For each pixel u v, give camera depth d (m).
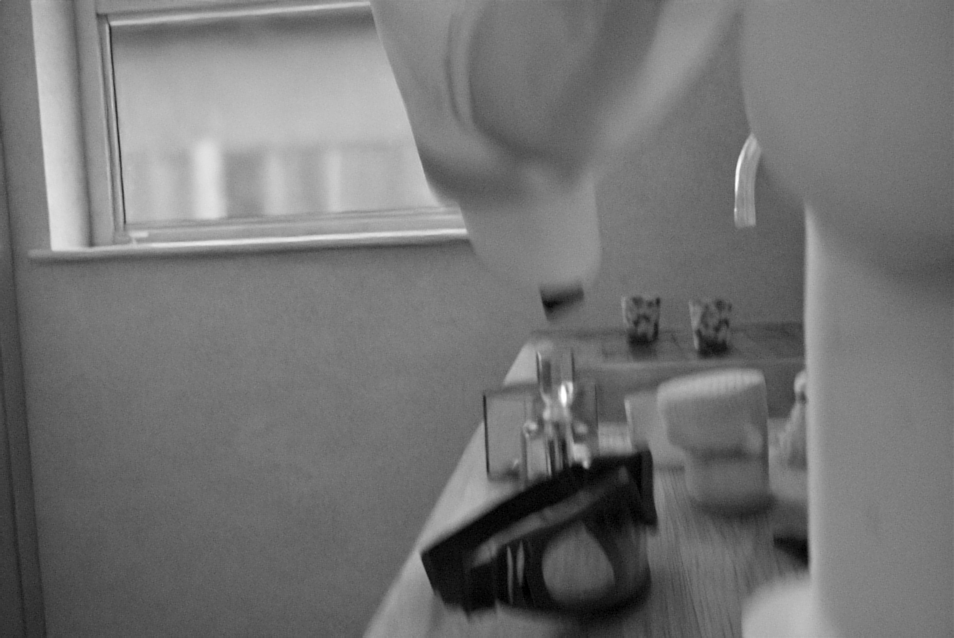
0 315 2.079
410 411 2.064
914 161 0.191
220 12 2.226
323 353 2.075
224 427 2.116
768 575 0.615
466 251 2.020
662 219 1.968
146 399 2.131
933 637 0.280
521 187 0.375
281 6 2.208
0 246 2.089
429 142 0.376
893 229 0.206
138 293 2.112
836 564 0.302
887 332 0.279
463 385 2.046
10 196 2.127
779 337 1.740
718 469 0.743
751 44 0.212
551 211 0.387
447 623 0.565
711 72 1.931
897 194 0.197
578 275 0.415
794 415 0.881
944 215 0.198
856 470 0.291
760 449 0.726
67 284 2.129
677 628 0.543
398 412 2.067
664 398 0.718
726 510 0.752
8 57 2.100
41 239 2.127
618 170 1.969
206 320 2.099
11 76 2.103
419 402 2.060
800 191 0.216
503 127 0.313
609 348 1.723
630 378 1.484
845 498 0.296
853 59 0.190
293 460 2.104
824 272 0.303
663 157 1.957
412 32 0.334
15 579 2.109
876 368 0.283
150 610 2.174
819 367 0.304
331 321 2.067
